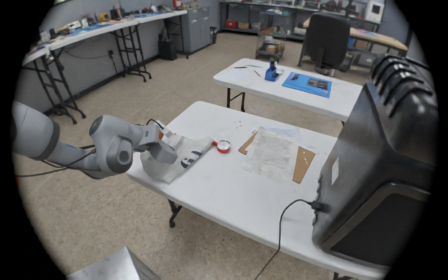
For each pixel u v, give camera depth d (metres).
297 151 0.848
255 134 0.936
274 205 0.645
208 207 0.635
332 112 1.139
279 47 3.741
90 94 2.523
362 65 3.171
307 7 4.408
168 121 2.050
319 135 0.948
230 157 0.817
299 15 5.015
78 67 2.315
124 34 2.816
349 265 0.484
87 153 0.542
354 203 0.353
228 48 4.326
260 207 0.638
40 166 1.483
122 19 2.416
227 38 5.125
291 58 3.891
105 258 0.546
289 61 3.729
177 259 1.021
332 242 0.438
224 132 0.950
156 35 3.456
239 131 0.959
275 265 1.005
